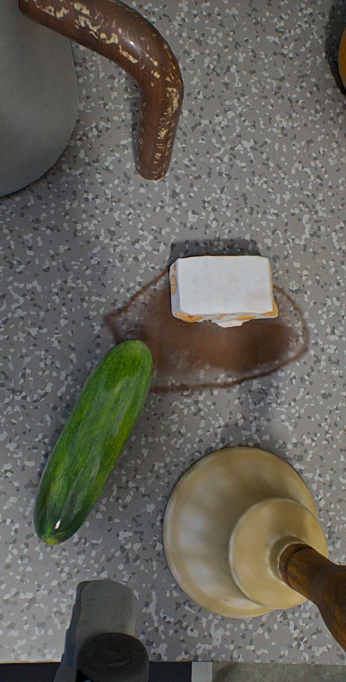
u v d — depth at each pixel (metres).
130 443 0.278
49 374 0.274
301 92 0.320
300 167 0.315
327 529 0.292
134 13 0.188
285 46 0.322
